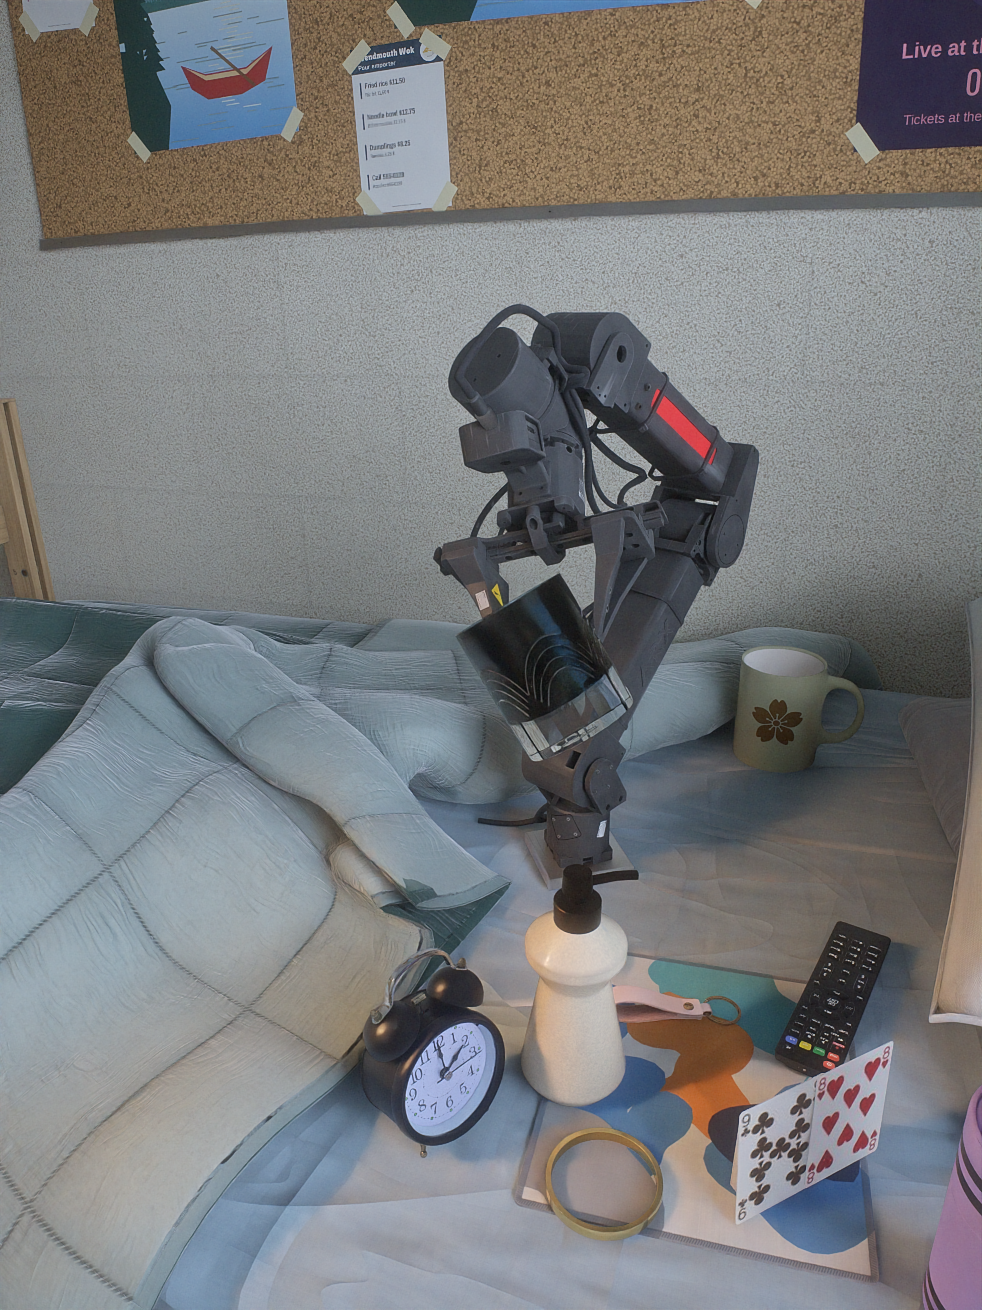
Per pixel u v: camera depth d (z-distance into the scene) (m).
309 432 1.449
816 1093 0.507
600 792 0.786
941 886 0.810
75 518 1.675
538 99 1.149
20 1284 0.469
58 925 0.659
